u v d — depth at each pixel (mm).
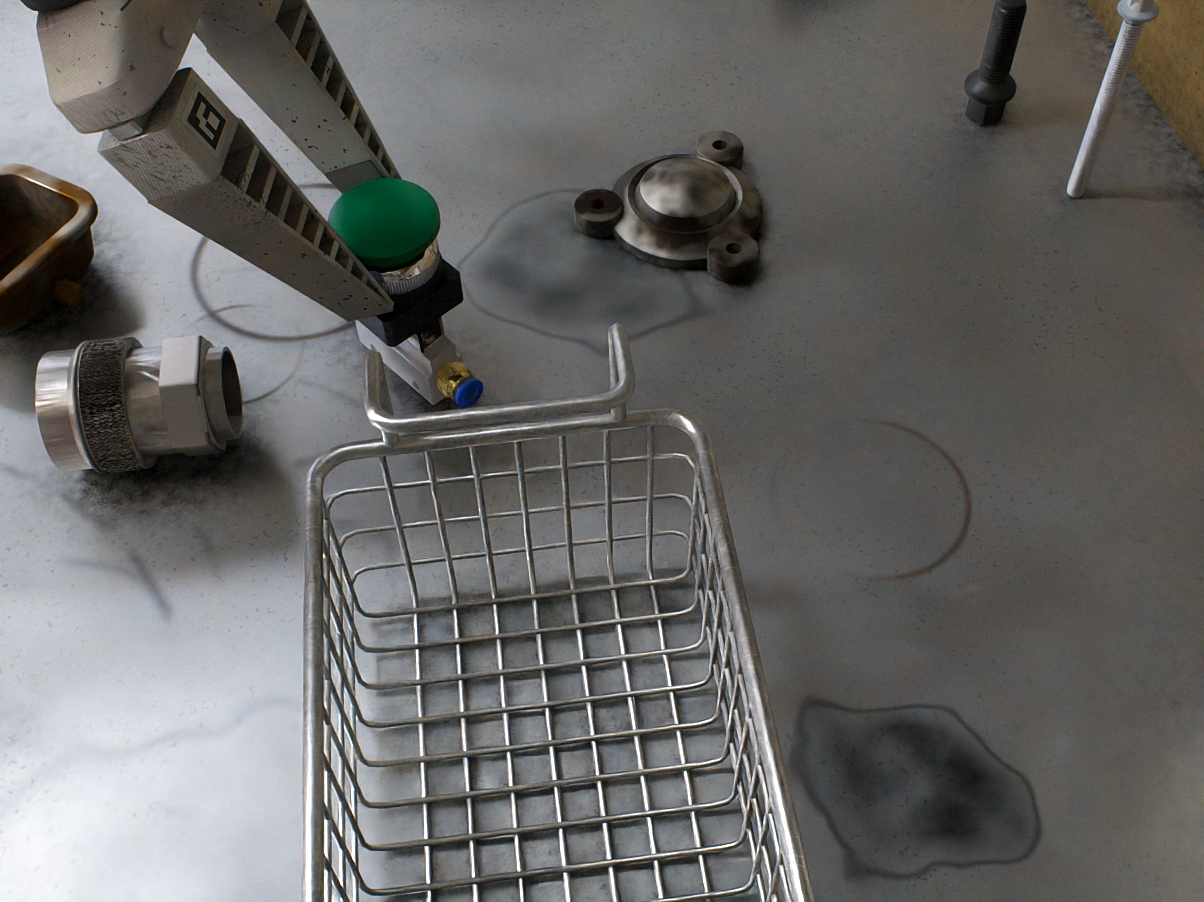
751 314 554
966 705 445
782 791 336
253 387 536
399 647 457
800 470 505
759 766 364
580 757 436
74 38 375
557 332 550
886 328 548
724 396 528
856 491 498
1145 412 518
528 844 419
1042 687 448
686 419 409
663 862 415
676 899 403
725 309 556
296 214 437
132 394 478
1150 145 613
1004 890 407
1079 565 477
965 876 410
